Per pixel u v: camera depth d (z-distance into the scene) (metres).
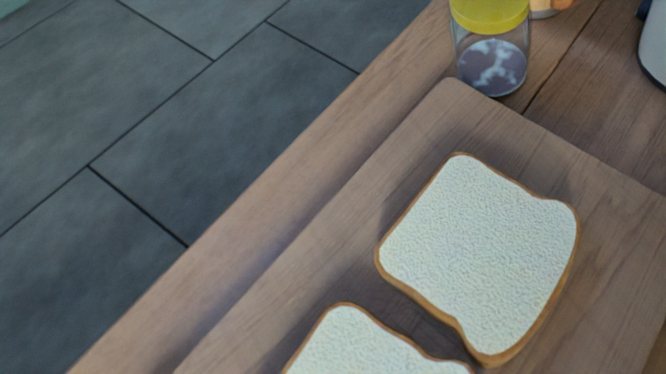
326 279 0.373
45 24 1.744
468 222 0.373
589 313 0.360
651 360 0.364
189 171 1.421
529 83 0.509
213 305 0.383
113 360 0.361
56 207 1.356
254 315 0.358
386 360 0.319
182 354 0.364
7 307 1.208
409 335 0.351
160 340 0.369
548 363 0.342
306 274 0.375
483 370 0.339
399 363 0.319
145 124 1.511
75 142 1.472
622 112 0.489
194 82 1.604
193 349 0.345
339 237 0.391
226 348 0.345
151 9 1.790
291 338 0.349
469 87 0.477
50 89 1.583
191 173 1.418
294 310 0.360
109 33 1.721
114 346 0.366
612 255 0.385
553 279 0.350
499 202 0.382
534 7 0.541
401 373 0.315
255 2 1.815
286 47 1.692
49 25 1.741
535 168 0.427
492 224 0.372
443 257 0.358
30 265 1.266
